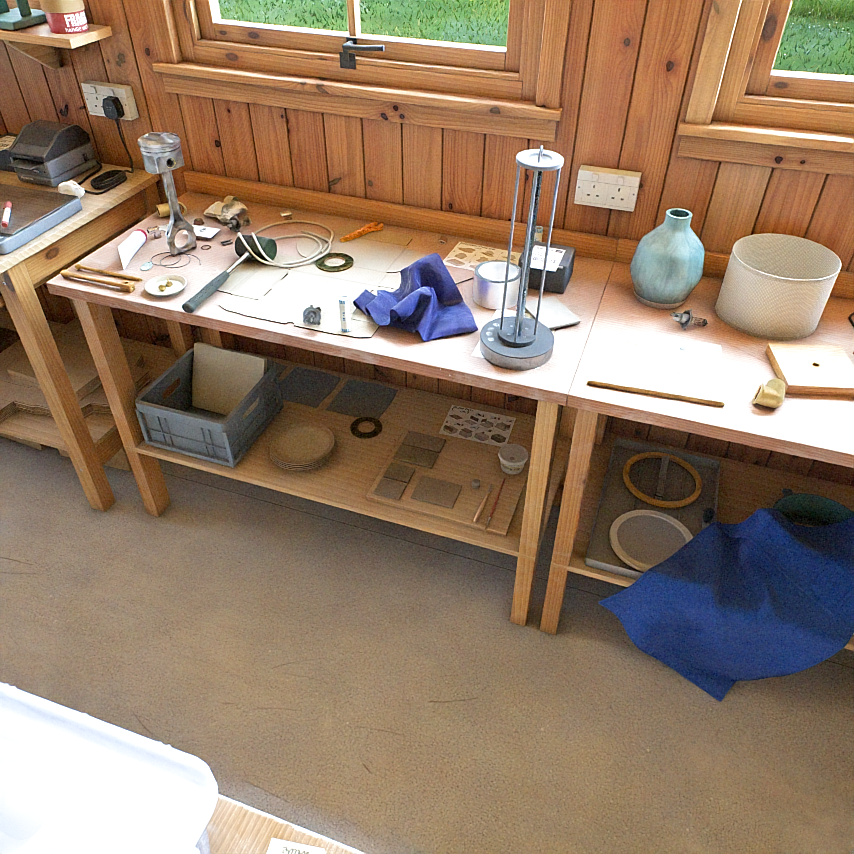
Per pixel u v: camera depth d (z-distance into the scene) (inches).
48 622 81.73
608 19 63.57
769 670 71.78
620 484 81.85
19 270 73.87
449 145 75.00
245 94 78.85
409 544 90.48
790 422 55.97
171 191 72.75
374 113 75.18
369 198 81.80
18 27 76.24
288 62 76.41
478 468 83.19
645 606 72.29
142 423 83.99
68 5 74.33
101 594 84.61
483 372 60.74
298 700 74.65
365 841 64.64
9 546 90.05
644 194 71.34
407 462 83.81
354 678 76.54
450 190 77.91
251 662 77.93
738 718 73.57
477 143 73.89
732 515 78.54
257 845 37.05
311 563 88.13
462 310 66.90
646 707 74.34
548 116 68.85
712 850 64.38
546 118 69.02
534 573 77.22
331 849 36.92
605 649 79.37
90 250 85.08
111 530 92.06
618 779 68.86
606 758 70.35
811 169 64.80
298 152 81.39
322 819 66.01
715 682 76.36
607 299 69.94
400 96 72.49
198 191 88.32
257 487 97.97
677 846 64.58
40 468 100.61
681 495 80.22
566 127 70.05
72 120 89.31
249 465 84.05
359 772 69.17
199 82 79.88
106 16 79.54
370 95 73.46
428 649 79.21
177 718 73.19
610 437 88.18
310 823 65.75
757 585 70.13
